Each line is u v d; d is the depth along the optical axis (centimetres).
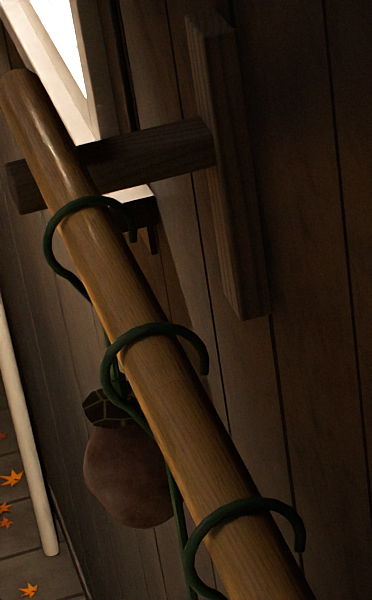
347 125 63.6
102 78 112.5
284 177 75.4
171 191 103.8
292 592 50.0
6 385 272.9
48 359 233.2
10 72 83.1
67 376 209.6
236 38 77.4
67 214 70.7
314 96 67.1
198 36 77.3
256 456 99.7
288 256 78.7
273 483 96.8
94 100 113.2
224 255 84.9
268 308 85.6
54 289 195.7
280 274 81.2
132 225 71.9
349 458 77.6
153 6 93.8
